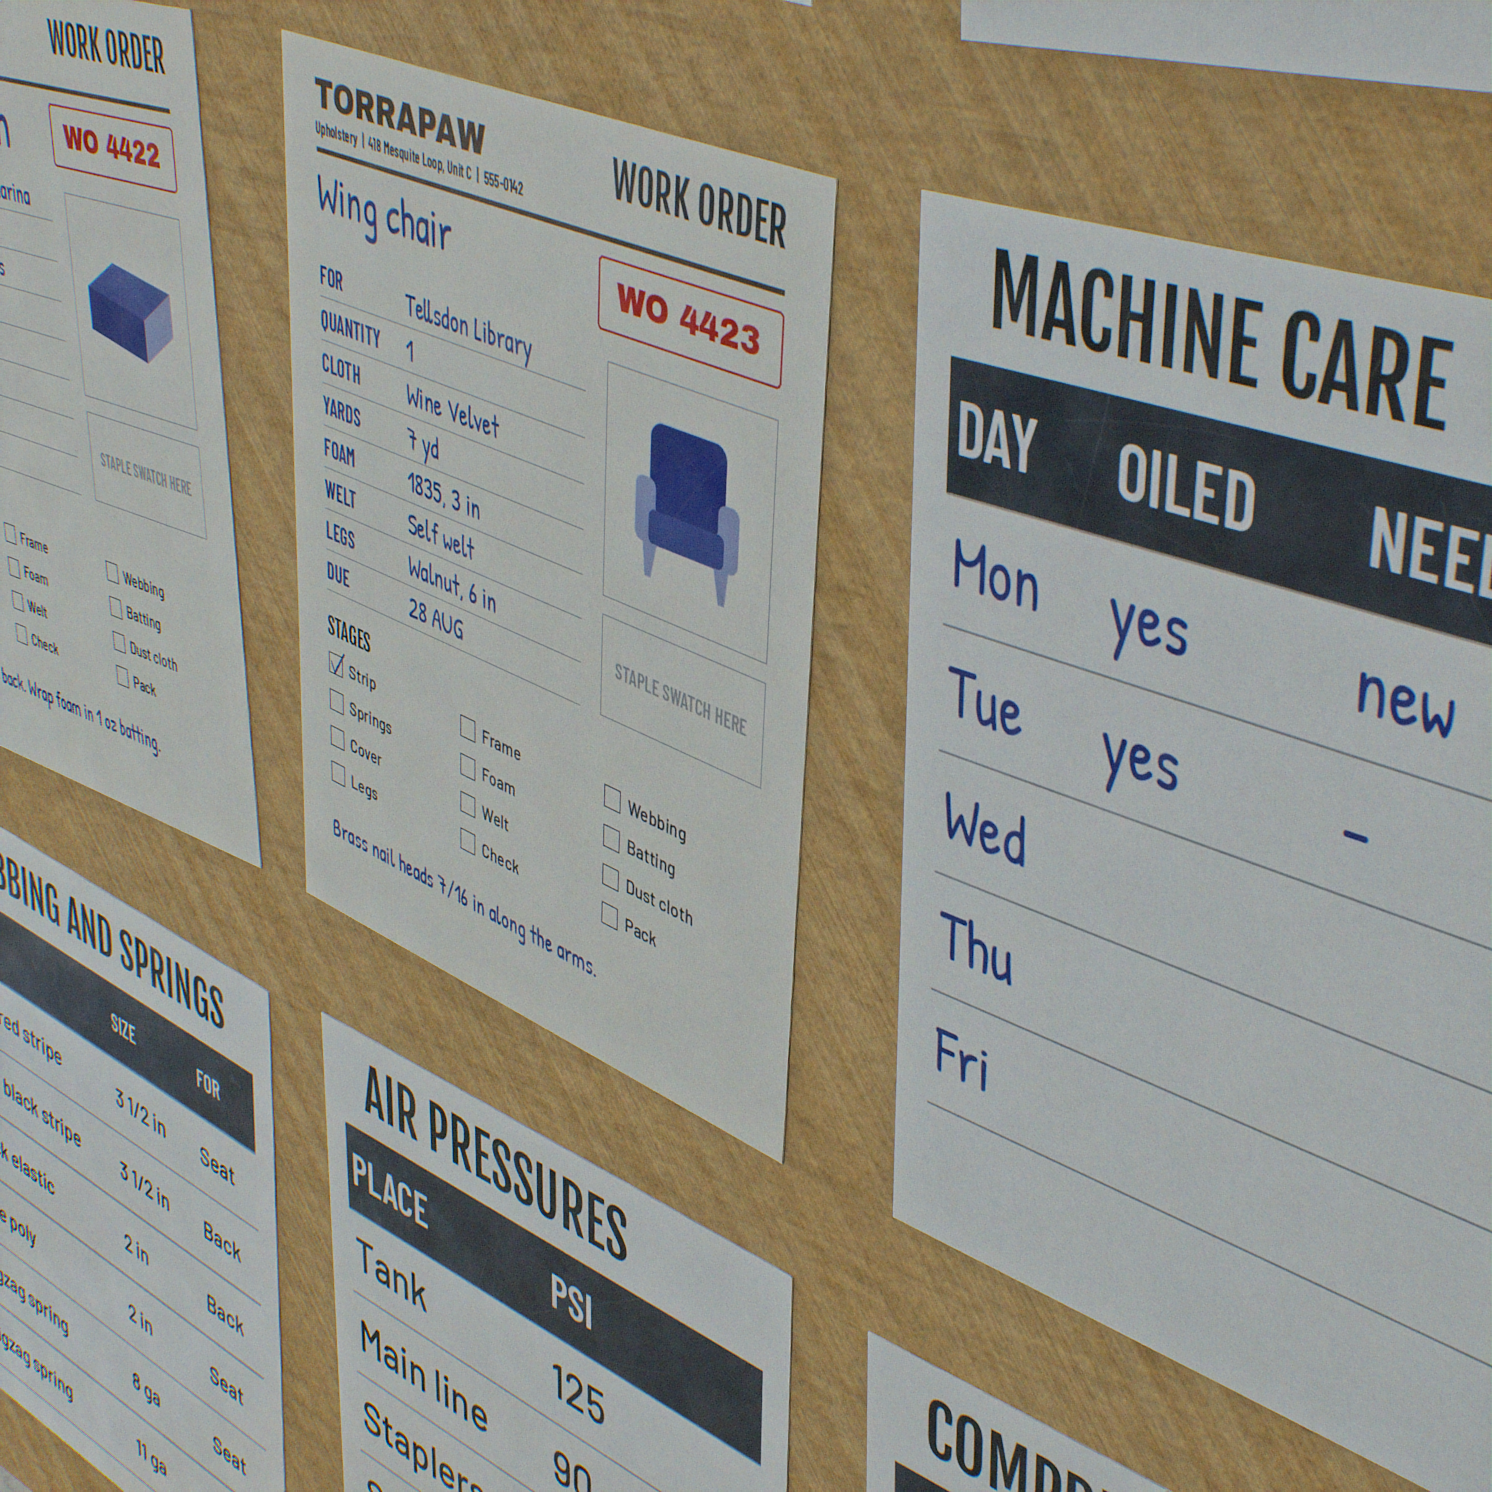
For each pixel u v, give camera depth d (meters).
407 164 0.786
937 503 0.681
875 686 0.714
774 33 0.677
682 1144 0.823
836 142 0.673
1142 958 0.675
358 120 0.796
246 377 0.870
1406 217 0.570
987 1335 0.753
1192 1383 0.704
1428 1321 0.645
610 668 0.785
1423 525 0.587
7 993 1.096
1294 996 0.646
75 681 0.993
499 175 0.760
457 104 0.764
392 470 0.830
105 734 0.989
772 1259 0.808
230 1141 1.006
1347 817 0.621
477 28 0.751
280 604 0.891
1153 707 0.651
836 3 0.660
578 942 0.830
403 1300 0.954
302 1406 1.024
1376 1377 0.660
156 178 0.873
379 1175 0.943
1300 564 0.611
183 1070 1.016
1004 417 0.659
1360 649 0.606
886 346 0.679
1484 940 0.605
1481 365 0.567
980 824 0.701
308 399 0.849
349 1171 0.956
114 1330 1.111
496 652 0.819
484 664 0.825
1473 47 0.549
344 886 0.909
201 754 0.948
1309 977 0.641
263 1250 1.011
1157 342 0.622
